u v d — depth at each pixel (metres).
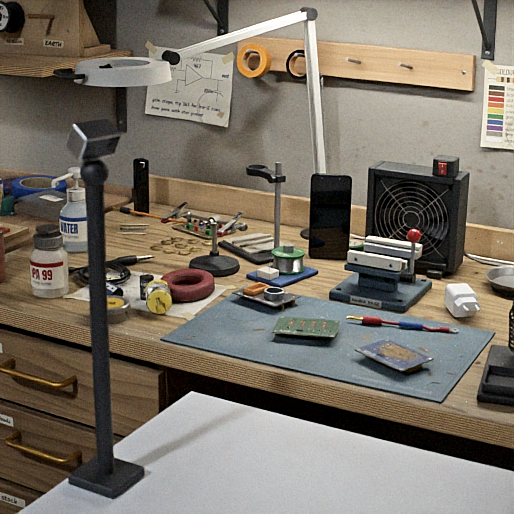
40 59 1.887
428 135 1.782
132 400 1.461
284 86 1.887
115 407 1.480
